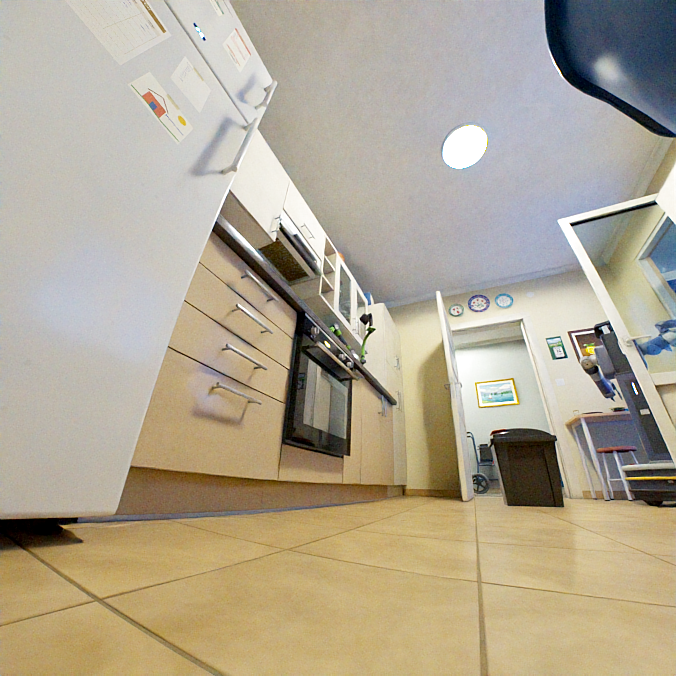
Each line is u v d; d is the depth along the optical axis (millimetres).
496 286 3750
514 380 4781
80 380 410
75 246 428
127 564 329
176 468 651
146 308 534
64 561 308
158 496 655
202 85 767
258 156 1688
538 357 3102
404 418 3497
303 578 350
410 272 3760
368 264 3686
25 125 378
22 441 334
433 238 3196
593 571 384
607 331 2143
